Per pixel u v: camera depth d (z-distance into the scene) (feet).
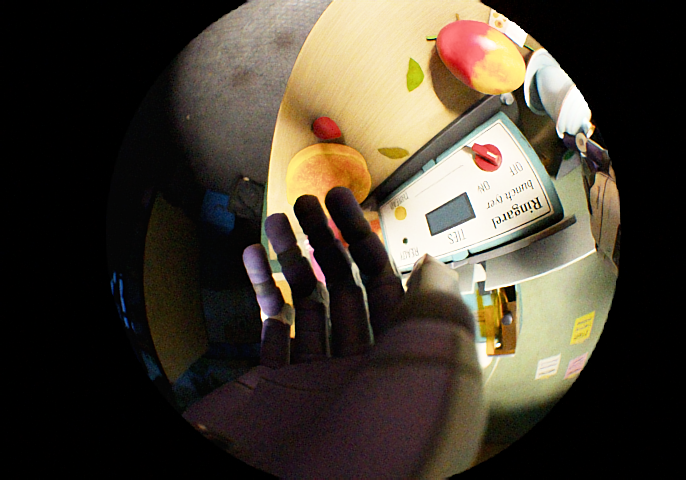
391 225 0.904
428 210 0.689
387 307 0.180
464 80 0.193
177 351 1.141
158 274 1.448
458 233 0.562
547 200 0.252
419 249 0.733
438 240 0.644
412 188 0.768
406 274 0.780
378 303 0.189
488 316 0.868
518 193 0.346
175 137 1.222
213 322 6.614
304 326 0.201
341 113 0.415
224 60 0.628
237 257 9.371
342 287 0.236
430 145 0.573
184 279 2.867
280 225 0.219
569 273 0.566
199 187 3.047
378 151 0.619
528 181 0.307
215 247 7.419
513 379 0.742
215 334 6.324
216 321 6.796
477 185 0.483
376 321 0.176
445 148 0.591
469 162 0.499
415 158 0.651
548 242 0.348
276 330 0.194
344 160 0.507
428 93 0.353
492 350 0.815
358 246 0.215
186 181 2.299
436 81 0.304
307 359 0.165
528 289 1.026
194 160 2.155
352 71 0.276
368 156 0.641
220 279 6.959
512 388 0.665
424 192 0.705
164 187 1.399
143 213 1.870
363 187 0.610
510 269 0.482
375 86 0.332
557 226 0.218
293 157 0.555
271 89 1.679
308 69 0.243
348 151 0.534
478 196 0.483
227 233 4.372
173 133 1.095
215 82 0.919
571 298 0.466
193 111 1.101
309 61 0.220
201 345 2.641
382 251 0.224
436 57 0.218
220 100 1.330
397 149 0.613
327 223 0.244
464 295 1.085
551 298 0.729
